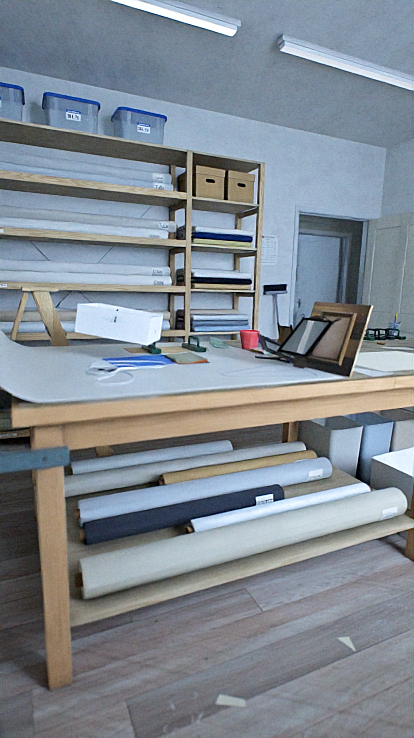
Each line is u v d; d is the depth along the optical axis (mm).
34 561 1864
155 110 3605
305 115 3848
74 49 2863
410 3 2336
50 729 1159
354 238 6348
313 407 1520
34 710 1209
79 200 3488
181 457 2368
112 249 3666
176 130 3707
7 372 1269
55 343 2249
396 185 4579
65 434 1173
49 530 1178
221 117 3850
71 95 3328
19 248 3371
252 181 3642
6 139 3140
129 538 1710
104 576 1345
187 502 1829
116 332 1765
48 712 1205
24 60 3017
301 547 1676
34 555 1905
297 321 7493
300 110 3745
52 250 3472
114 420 1224
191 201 3407
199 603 1637
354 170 4550
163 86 3358
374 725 1189
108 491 2101
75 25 2600
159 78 3232
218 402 1269
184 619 1556
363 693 1284
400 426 2718
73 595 1387
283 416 1472
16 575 1771
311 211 4408
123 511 1806
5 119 2797
